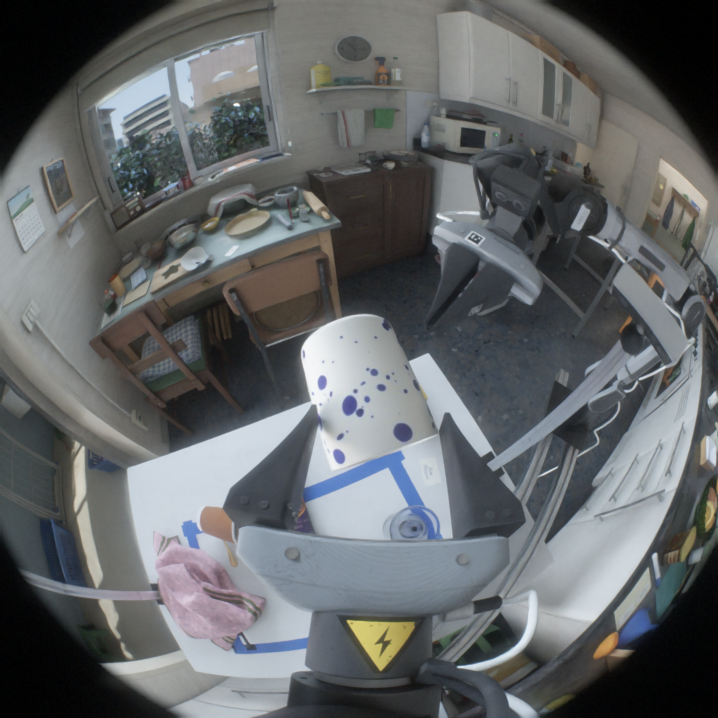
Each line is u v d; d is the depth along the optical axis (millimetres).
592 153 2155
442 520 441
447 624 303
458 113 1285
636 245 171
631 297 127
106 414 818
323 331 192
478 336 1657
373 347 184
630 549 270
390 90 1217
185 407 1456
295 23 556
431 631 61
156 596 276
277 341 1164
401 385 177
